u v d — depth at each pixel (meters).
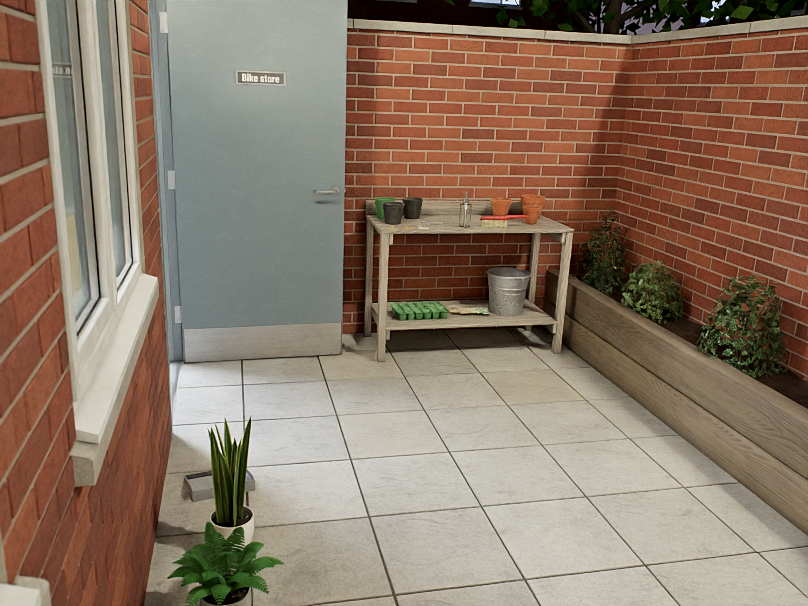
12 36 1.034
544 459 3.240
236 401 3.709
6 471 0.958
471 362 4.382
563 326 4.728
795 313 3.371
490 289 4.582
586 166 4.826
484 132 4.607
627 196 4.783
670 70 4.281
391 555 2.530
